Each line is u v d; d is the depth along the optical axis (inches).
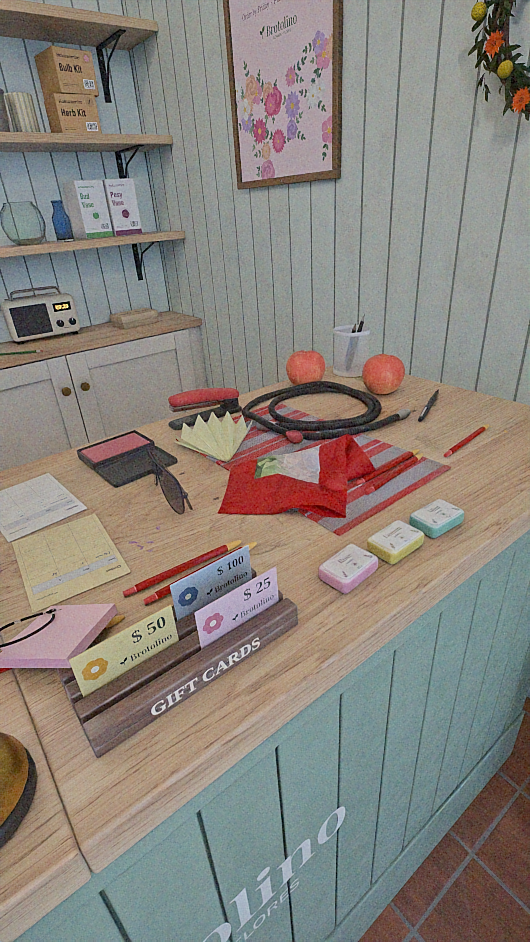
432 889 39.47
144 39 67.28
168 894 17.05
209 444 30.88
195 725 14.75
